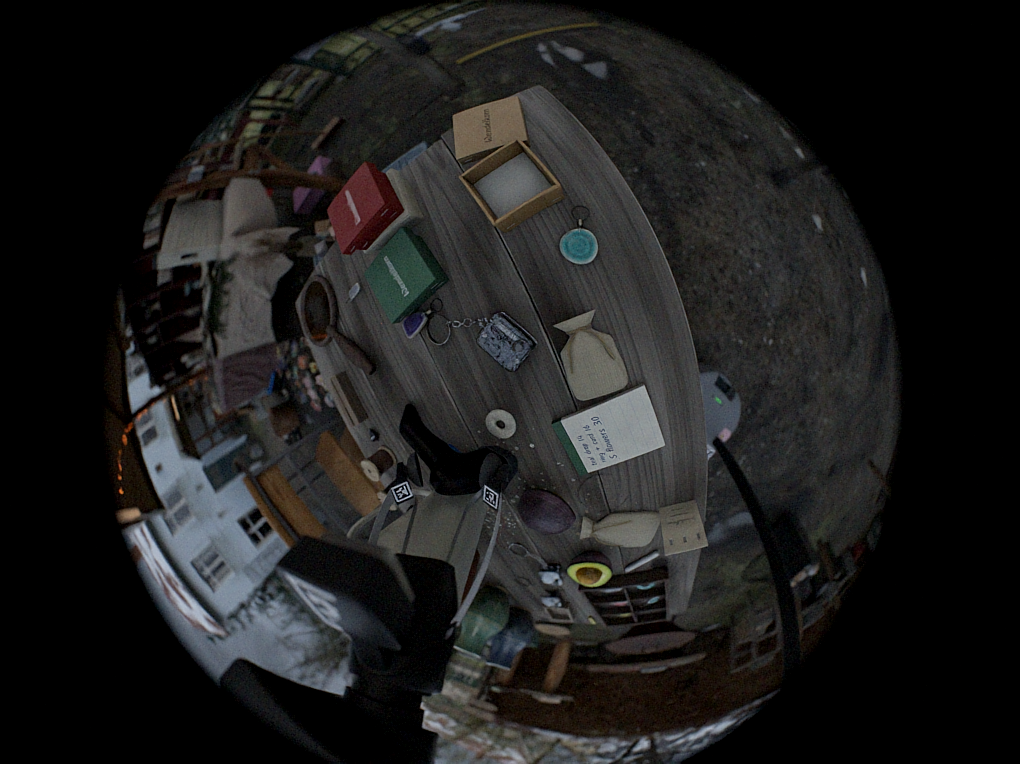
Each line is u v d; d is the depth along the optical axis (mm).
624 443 238
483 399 286
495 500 213
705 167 425
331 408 1762
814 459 579
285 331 1684
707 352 753
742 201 418
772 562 231
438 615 103
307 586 53
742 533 930
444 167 187
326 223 480
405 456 383
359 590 56
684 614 1420
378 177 156
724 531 980
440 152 179
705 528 1025
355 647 61
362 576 62
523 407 272
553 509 256
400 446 377
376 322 298
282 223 1233
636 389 214
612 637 1993
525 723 1345
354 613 54
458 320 258
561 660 1953
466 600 120
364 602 54
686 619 1452
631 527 271
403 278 221
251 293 655
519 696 1898
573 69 335
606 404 230
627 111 417
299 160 914
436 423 327
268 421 2854
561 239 185
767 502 803
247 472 3239
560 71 362
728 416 668
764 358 637
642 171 559
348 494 1227
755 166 271
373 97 576
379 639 59
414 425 288
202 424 3420
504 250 212
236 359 989
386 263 220
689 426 212
